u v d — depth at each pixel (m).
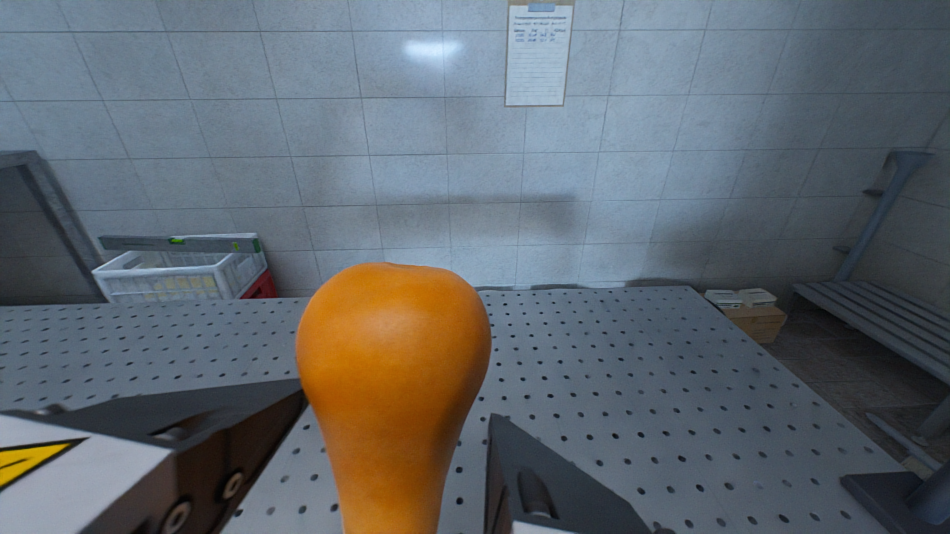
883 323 1.253
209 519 0.082
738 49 1.202
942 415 1.041
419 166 1.347
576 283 1.632
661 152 1.358
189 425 0.082
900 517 0.255
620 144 1.338
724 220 1.508
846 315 1.300
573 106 1.267
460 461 0.307
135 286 1.152
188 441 0.072
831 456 0.309
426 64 1.186
